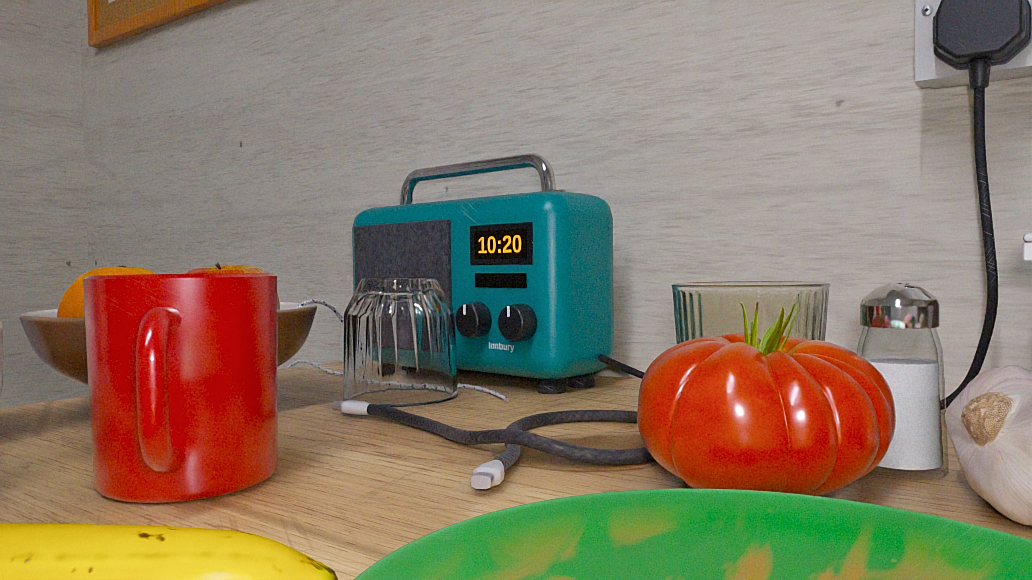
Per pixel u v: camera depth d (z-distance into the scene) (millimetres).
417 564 208
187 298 317
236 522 298
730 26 605
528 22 719
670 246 642
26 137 1174
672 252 641
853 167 555
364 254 706
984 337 462
